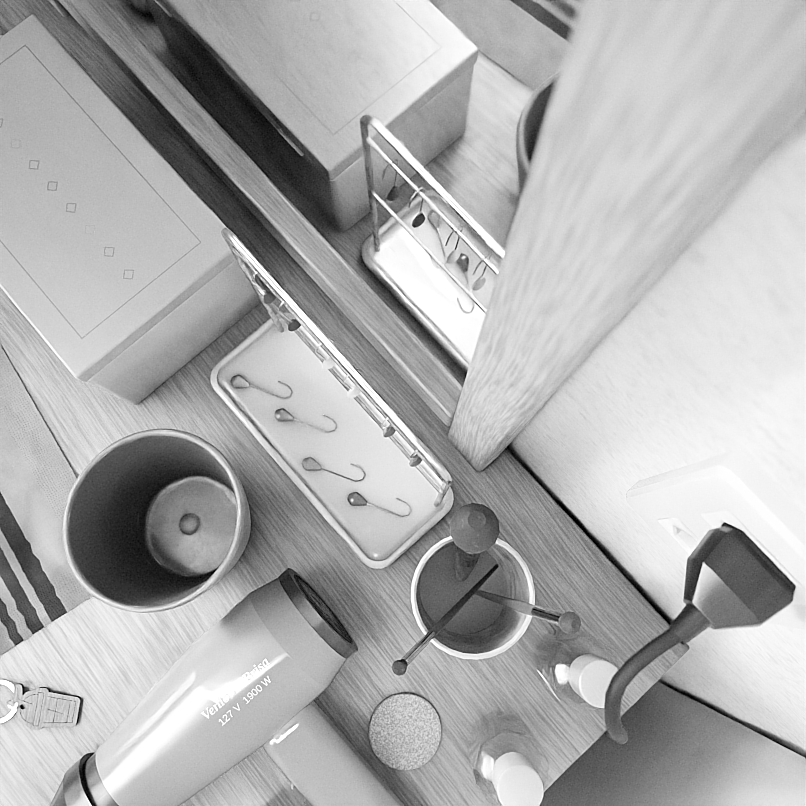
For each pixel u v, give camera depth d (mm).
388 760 510
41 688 521
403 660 406
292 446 549
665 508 333
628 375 291
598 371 313
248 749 463
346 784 471
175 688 460
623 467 377
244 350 559
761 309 193
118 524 506
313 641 460
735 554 275
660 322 241
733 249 185
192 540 535
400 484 543
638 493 351
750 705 525
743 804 488
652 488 331
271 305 470
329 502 541
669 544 367
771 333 196
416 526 536
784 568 275
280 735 471
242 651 456
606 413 342
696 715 641
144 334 486
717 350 224
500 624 498
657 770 612
